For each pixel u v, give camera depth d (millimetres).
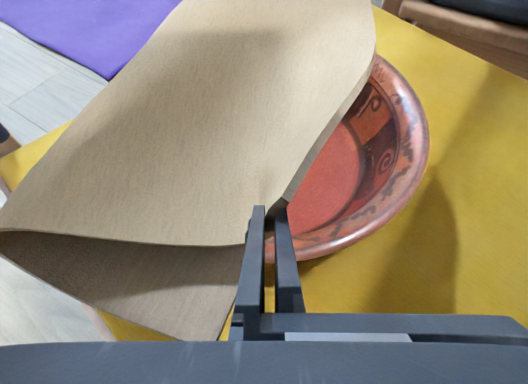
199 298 170
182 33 219
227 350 58
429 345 59
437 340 68
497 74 348
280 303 76
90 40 1093
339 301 236
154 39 223
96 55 1053
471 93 335
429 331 69
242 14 230
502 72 349
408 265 248
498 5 425
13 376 53
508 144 303
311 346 59
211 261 183
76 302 688
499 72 350
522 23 428
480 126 314
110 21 1147
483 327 71
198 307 167
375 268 247
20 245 171
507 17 429
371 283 242
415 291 239
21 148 308
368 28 206
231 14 230
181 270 180
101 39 1097
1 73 1027
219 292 172
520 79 344
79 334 657
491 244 256
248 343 59
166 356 56
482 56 476
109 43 1085
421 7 460
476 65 355
